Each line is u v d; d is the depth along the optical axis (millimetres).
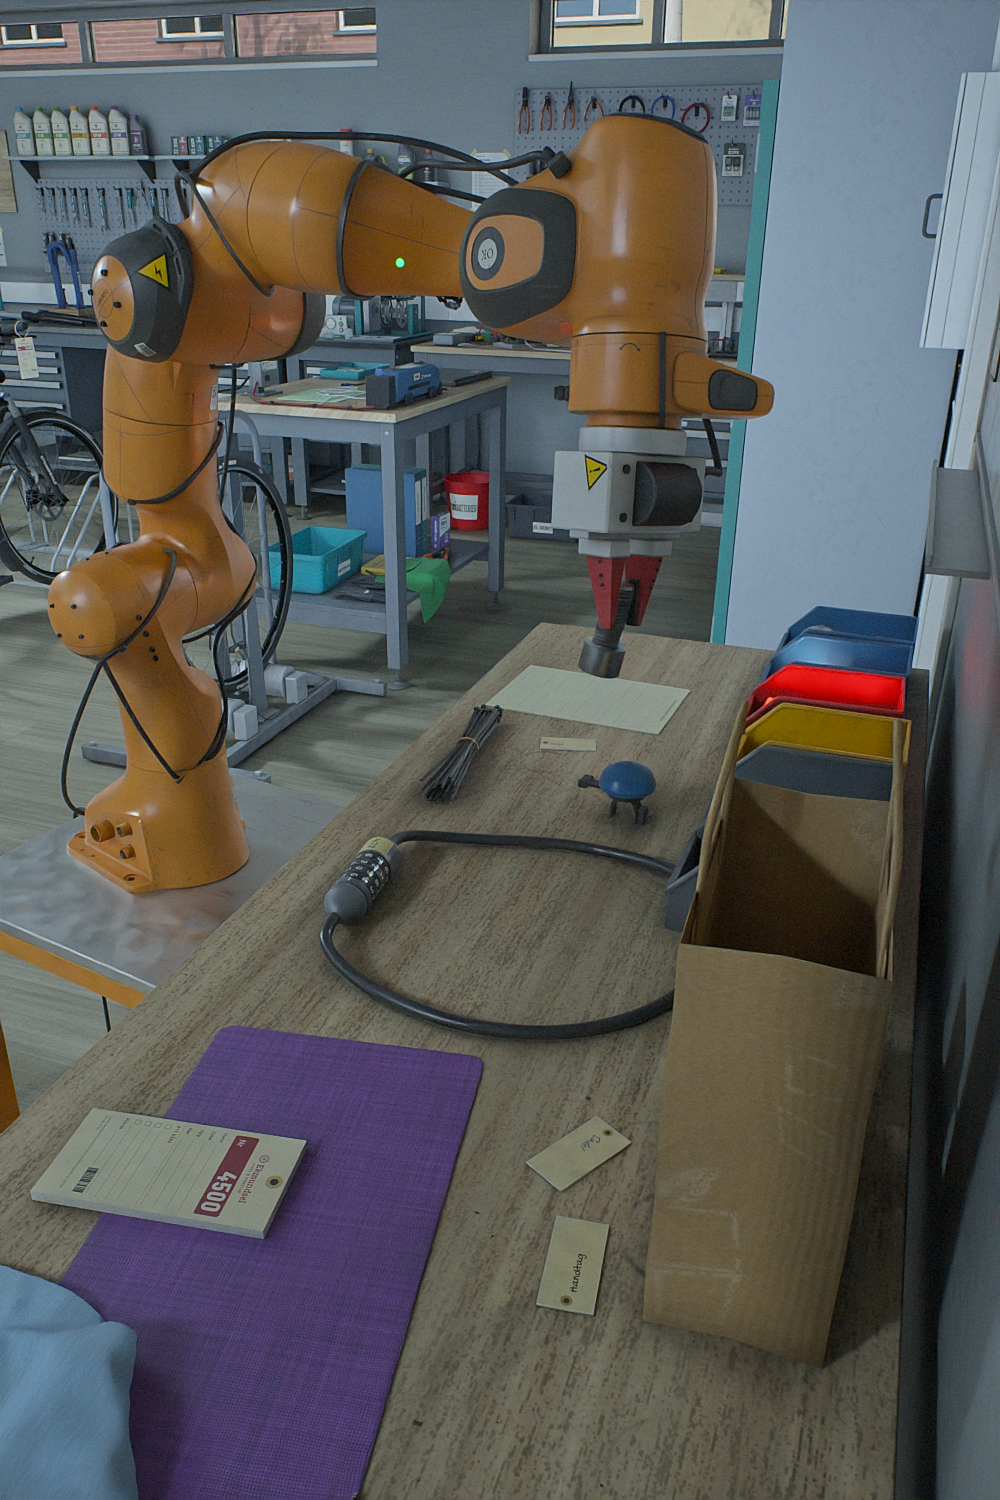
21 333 6173
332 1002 827
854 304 3030
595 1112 728
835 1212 527
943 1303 603
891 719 1134
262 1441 527
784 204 2994
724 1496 508
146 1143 687
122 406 1095
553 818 1091
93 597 1123
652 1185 673
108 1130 697
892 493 3182
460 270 775
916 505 3173
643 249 690
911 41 2767
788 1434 535
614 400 713
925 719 1327
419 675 3960
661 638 1578
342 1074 755
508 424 6194
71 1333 551
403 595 3729
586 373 723
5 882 1319
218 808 1316
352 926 917
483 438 6272
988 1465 422
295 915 931
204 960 872
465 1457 522
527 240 723
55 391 6283
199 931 1233
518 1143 702
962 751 1035
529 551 5507
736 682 1427
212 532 1200
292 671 3592
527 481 5984
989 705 861
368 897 918
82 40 6323
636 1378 560
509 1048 784
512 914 937
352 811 1098
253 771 3245
